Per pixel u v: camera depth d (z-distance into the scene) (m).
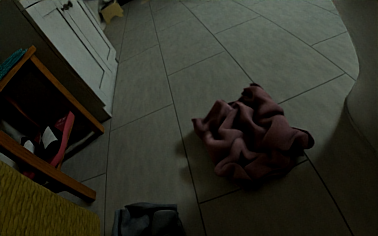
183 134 0.640
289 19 0.839
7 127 0.646
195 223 0.441
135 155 0.662
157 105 0.790
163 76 0.914
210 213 0.444
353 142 0.395
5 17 0.469
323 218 0.332
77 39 0.774
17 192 0.323
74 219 0.444
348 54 0.565
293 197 0.389
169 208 0.465
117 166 0.661
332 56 0.591
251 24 0.931
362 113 0.376
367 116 0.359
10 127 0.660
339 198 0.339
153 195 0.536
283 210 0.381
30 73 0.628
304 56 0.646
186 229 0.439
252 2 1.112
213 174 0.509
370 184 0.320
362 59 0.314
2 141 0.359
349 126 0.424
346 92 0.485
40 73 0.563
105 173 0.661
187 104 0.725
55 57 0.614
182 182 0.529
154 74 0.959
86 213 0.499
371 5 0.190
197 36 1.055
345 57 0.563
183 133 0.642
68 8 0.705
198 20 1.207
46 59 0.610
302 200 0.376
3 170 0.312
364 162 0.355
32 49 0.522
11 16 0.474
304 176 0.406
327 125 0.455
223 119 0.548
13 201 0.305
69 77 0.681
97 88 0.790
